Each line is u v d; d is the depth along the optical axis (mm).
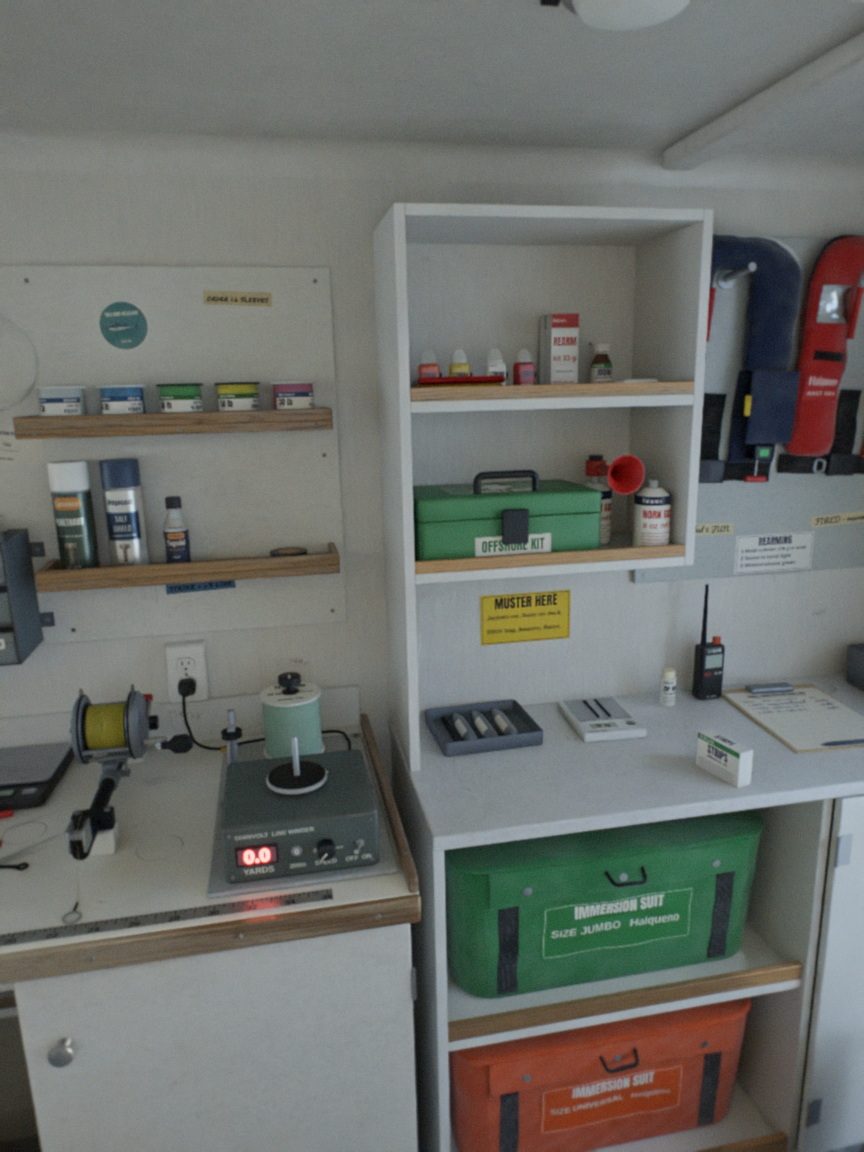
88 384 1409
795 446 1668
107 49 986
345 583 1585
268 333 1448
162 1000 1074
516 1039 1505
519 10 908
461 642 1674
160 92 1131
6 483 1420
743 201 1577
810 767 1428
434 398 1297
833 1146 1568
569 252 1533
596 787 1375
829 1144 1565
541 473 1624
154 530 1488
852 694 1752
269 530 1530
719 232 1582
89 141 1315
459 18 924
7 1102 1696
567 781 1398
